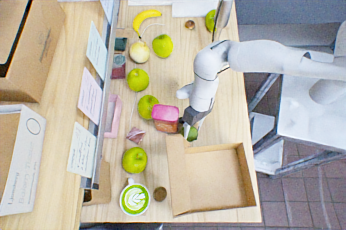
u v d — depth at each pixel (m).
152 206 0.829
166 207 0.827
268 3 1.683
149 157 0.893
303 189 1.690
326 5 1.711
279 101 0.984
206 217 0.813
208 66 0.580
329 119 0.938
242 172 0.852
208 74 0.598
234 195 0.834
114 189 0.852
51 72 0.506
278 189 1.693
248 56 0.514
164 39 0.980
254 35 1.993
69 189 0.415
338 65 0.404
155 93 0.995
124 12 1.164
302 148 1.800
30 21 0.442
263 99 1.959
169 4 1.175
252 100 1.531
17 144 0.374
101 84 0.504
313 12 1.766
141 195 0.788
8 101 0.480
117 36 1.006
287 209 1.643
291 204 1.654
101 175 0.768
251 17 1.806
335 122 0.933
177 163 0.588
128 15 1.156
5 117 0.403
